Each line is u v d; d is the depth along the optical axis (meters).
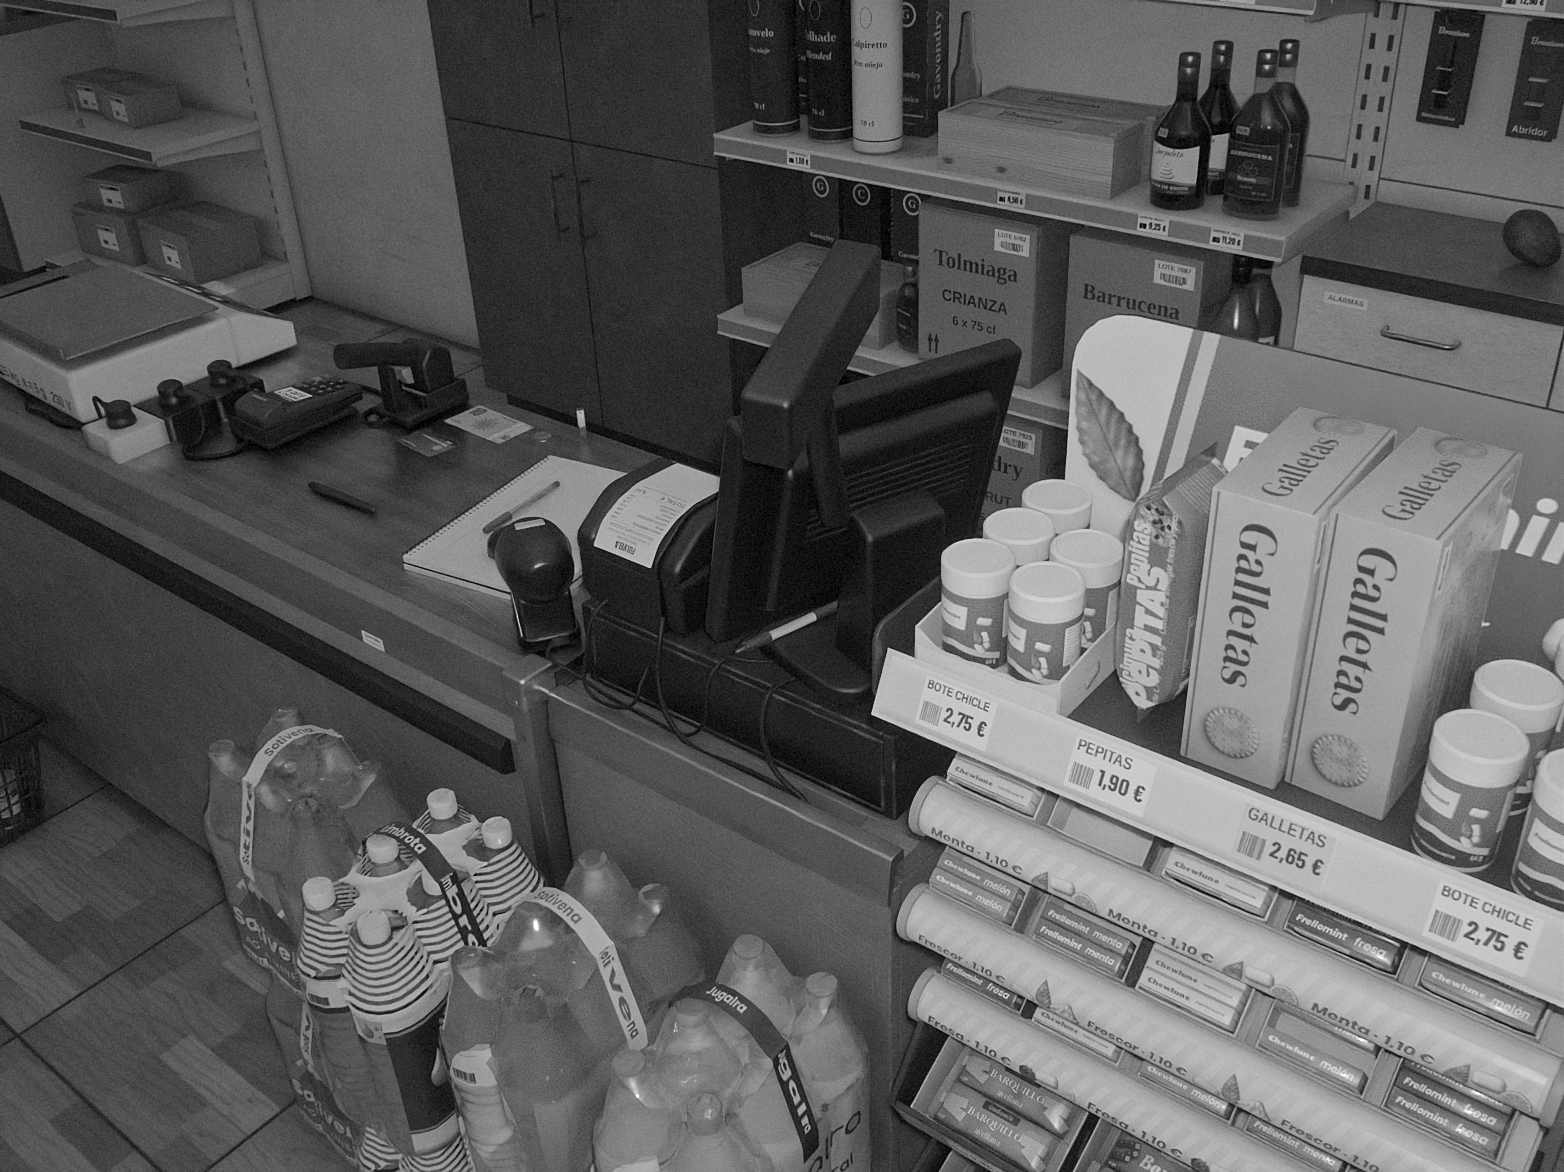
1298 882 0.916
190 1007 2.305
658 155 3.286
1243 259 2.451
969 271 2.790
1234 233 2.421
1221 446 1.105
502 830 1.643
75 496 2.168
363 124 4.388
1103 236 2.606
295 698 2.003
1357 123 2.532
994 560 1.042
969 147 2.690
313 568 1.823
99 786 2.783
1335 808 0.939
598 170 3.425
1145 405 1.131
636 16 3.150
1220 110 2.491
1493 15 2.327
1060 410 2.759
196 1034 2.258
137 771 2.541
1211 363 1.081
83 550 2.256
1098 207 2.555
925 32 2.828
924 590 1.107
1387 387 1.005
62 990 2.344
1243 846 0.935
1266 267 2.531
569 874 1.764
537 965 1.549
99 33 4.970
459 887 1.597
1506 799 0.857
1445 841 0.878
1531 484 0.971
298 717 1.854
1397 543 0.839
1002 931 1.200
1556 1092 0.925
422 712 1.750
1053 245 2.715
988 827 1.158
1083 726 0.997
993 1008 1.277
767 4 2.848
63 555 2.319
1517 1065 0.942
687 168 3.249
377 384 2.319
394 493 2.005
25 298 2.391
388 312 4.728
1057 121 2.627
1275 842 0.924
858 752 1.425
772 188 3.356
